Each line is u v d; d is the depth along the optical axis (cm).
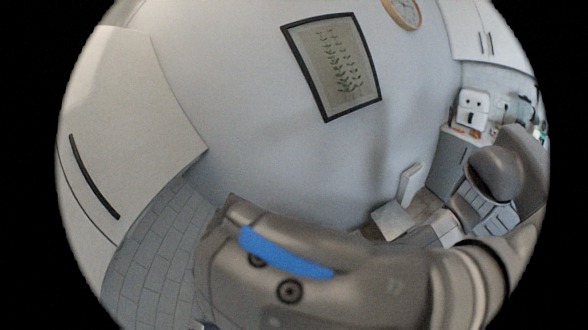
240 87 31.9
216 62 25.0
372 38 26.2
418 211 85.1
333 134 46.9
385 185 73.7
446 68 29.3
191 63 21.9
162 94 19.5
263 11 18.1
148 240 14.7
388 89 38.6
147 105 14.1
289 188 58.4
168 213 28.9
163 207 27.7
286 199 62.4
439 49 22.8
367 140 50.9
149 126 15.3
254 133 41.5
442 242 8.8
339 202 72.1
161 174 17.3
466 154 36.3
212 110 33.5
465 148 36.3
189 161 28.3
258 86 33.1
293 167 52.2
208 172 46.1
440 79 34.4
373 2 15.5
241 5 14.6
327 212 76.0
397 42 26.0
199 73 25.1
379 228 67.1
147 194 12.0
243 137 41.4
